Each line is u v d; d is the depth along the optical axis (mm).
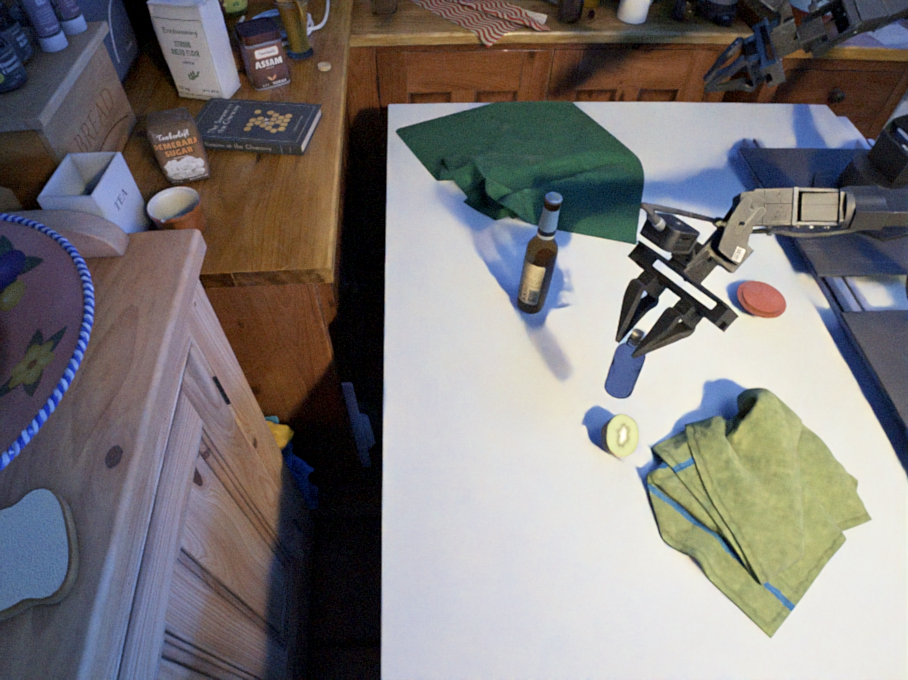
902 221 601
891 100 1577
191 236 731
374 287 2036
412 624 675
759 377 900
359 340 1669
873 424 850
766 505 722
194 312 763
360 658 1324
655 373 902
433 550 729
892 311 930
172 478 667
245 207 972
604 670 647
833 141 1316
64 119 878
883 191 617
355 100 1609
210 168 1038
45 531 484
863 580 709
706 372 904
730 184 1201
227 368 887
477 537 740
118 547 497
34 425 451
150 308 657
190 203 939
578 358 917
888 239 1032
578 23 1515
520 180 1186
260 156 1061
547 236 841
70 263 566
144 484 554
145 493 596
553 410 858
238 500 933
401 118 1326
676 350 930
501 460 807
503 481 788
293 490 1292
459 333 943
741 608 685
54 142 851
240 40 1137
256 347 1077
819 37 807
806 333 957
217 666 778
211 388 814
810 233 722
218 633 776
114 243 694
